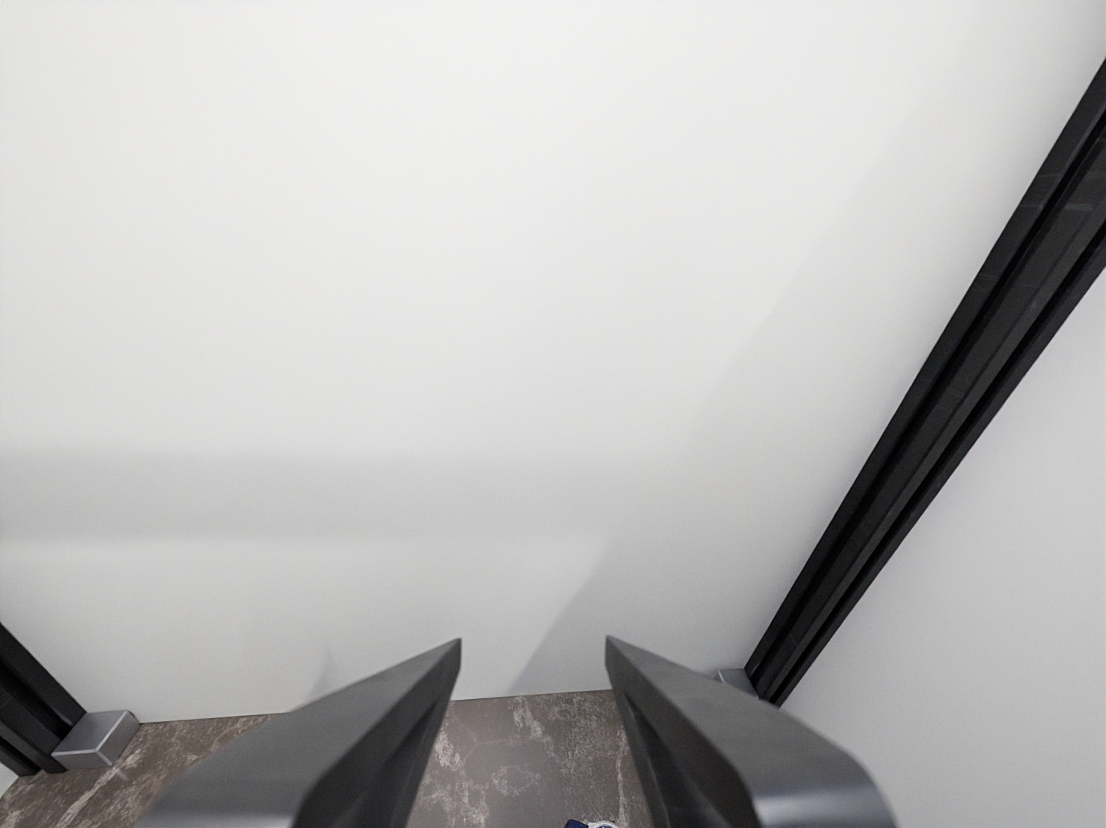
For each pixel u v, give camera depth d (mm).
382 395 271
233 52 180
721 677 502
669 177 225
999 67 217
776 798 52
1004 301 260
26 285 216
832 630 420
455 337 257
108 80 180
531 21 186
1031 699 268
